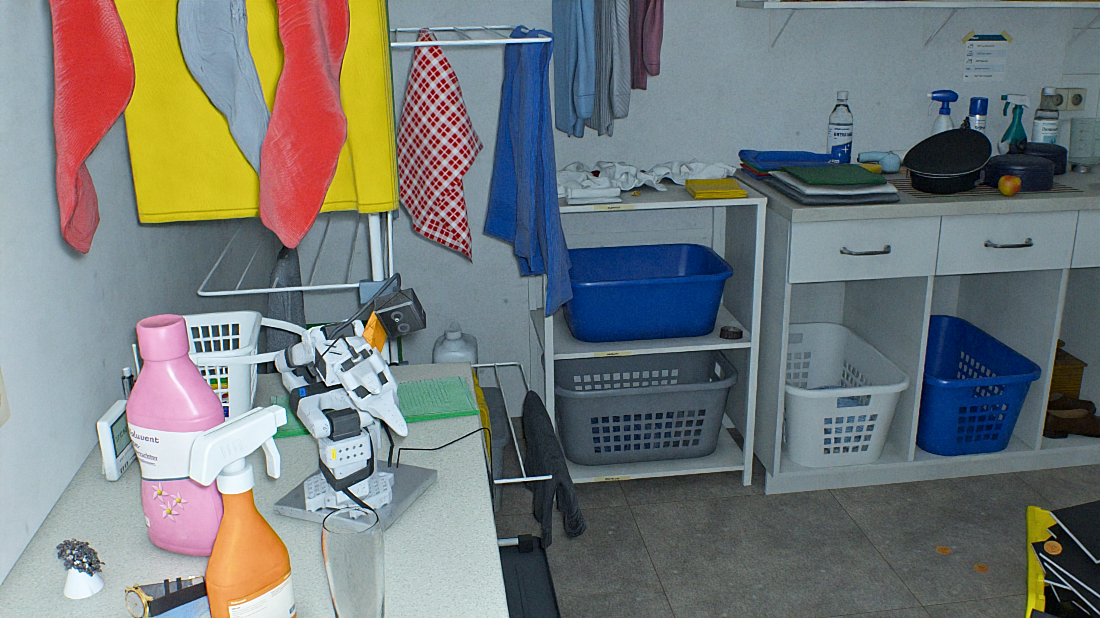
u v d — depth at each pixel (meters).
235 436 0.872
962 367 3.315
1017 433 3.083
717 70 3.068
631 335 2.898
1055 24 3.158
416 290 3.167
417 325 1.018
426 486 1.220
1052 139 3.166
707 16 3.011
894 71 3.140
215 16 1.006
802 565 2.604
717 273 2.993
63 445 1.243
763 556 2.650
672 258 3.175
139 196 1.188
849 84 3.135
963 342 3.320
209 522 1.063
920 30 3.109
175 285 1.849
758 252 2.791
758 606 2.436
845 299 3.335
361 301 1.716
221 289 2.256
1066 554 2.207
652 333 2.904
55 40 0.807
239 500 0.889
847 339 3.268
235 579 0.892
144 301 1.641
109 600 1.003
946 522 2.790
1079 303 3.383
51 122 1.260
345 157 1.231
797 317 3.348
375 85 1.193
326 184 0.848
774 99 3.120
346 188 1.243
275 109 0.835
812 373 3.367
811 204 2.644
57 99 0.816
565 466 1.975
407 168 1.959
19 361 1.123
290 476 1.261
